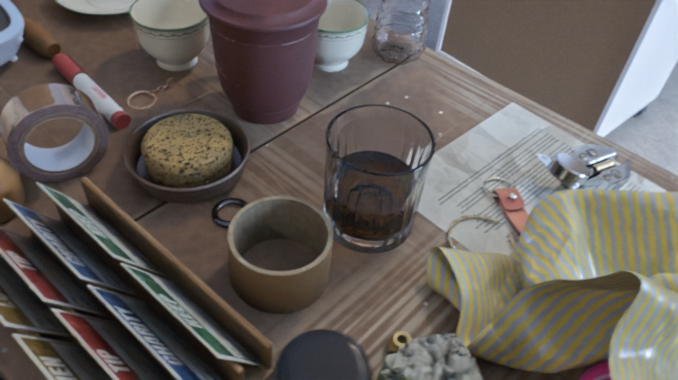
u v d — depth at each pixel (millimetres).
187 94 633
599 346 392
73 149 539
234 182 528
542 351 395
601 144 622
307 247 496
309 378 162
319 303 458
